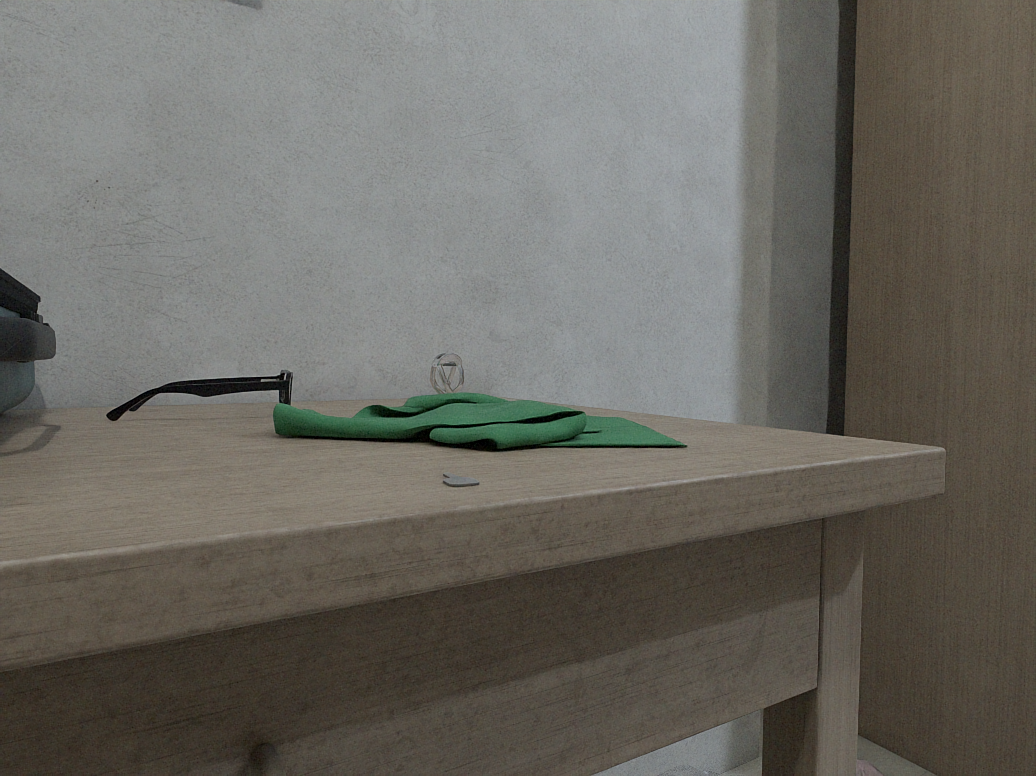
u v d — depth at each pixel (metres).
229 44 0.771
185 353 0.763
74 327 0.708
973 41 1.173
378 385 0.880
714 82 1.164
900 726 1.308
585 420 0.437
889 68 1.301
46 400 0.698
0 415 0.615
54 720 0.220
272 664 0.255
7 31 0.668
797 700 0.450
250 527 0.223
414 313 0.901
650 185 1.101
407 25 0.878
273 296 0.809
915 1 1.256
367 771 0.276
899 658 1.307
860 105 1.353
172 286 0.753
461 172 0.927
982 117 1.163
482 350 0.957
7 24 0.668
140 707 0.233
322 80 0.826
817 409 1.620
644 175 1.094
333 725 0.268
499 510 0.266
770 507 0.349
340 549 0.234
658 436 0.466
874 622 1.349
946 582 1.229
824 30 1.569
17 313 0.529
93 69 0.706
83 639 0.196
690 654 0.369
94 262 0.714
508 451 0.404
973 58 1.173
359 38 0.847
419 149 0.895
